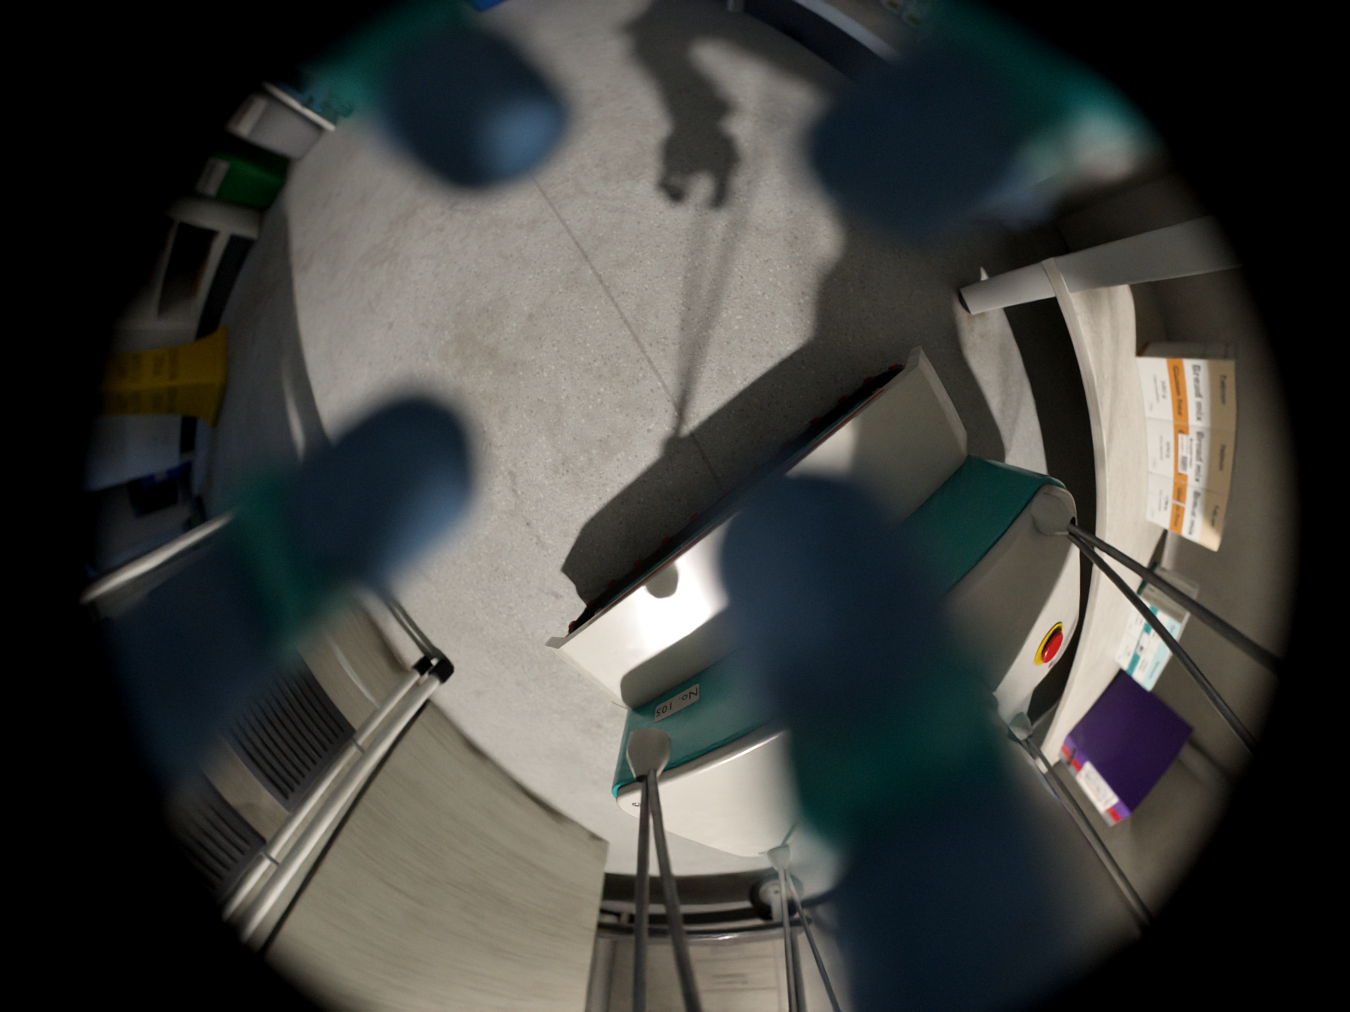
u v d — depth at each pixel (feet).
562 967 0.709
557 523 1.351
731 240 1.030
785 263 1.053
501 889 1.053
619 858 2.384
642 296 1.105
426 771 1.323
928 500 0.852
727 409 1.225
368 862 0.495
